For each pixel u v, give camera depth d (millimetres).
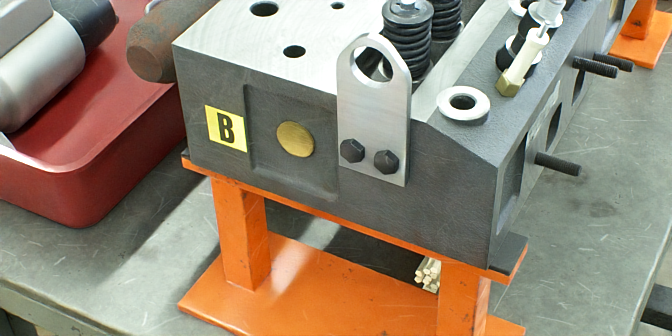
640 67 861
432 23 546
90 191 695
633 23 877
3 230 720
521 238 538
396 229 536
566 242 700
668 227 710
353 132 498
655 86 839
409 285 664
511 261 525
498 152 478
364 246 701
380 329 635
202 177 761
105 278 682
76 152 783
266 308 651
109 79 858
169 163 775
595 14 583
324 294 659
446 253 528
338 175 532
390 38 510
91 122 812
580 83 618
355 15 551
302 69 512
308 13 553
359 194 533
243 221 616
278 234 703
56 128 807
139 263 692
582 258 688
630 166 761
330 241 705
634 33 882
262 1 565
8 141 748
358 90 478
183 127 785
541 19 489
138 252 701
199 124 564
